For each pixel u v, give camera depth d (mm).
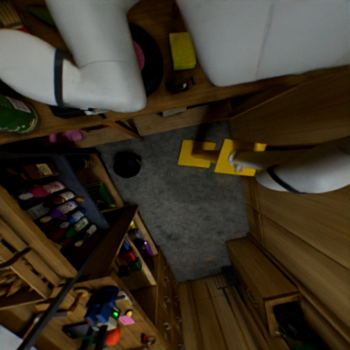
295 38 63
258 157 421
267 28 63
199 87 416
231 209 1646
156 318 999
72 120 420
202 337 1403
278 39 65
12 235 493
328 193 661
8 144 902
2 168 794
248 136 1090
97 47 120
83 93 142
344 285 751
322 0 51
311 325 1179
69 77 131
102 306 585
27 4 330
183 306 1709
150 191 1487
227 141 561
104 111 298
